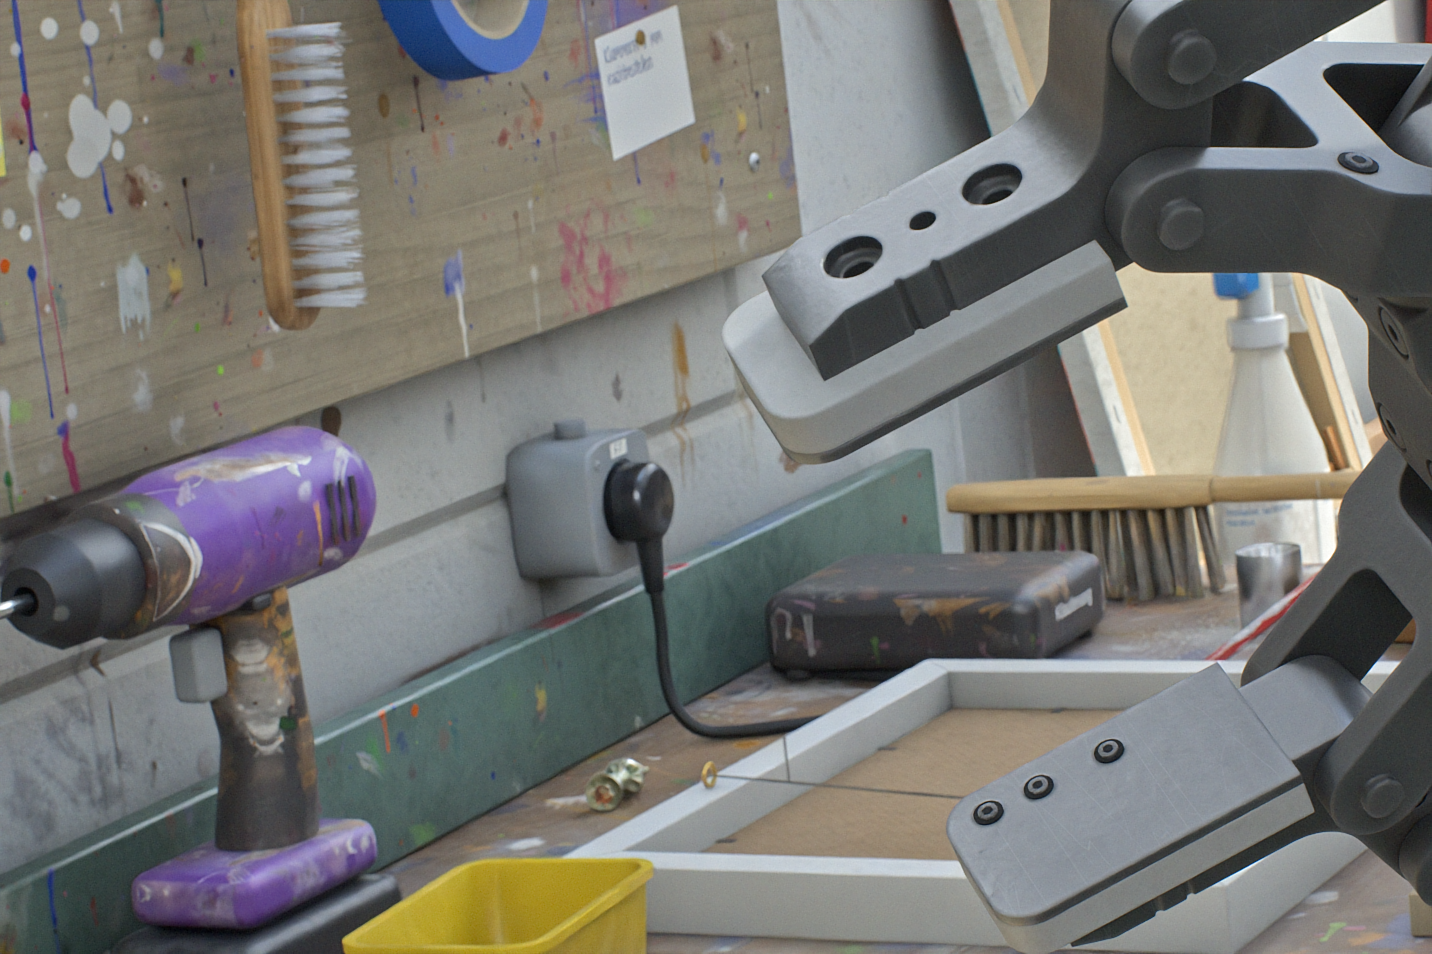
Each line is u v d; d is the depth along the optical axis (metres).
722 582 2.173
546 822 1.929
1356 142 0.433
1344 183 0.426
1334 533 2.476
